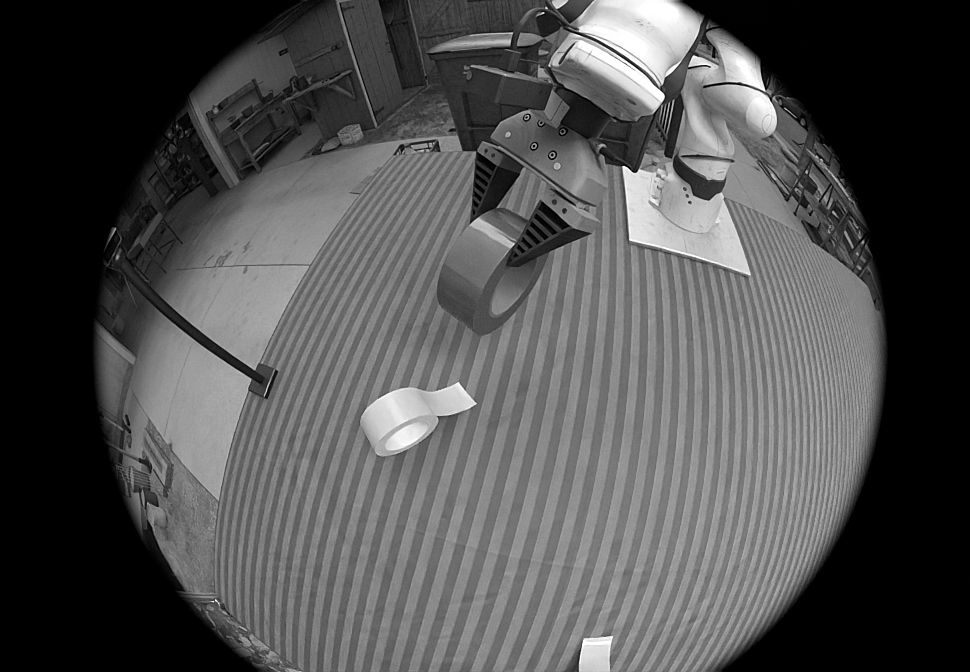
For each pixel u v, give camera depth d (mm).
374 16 1622
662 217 569
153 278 2480
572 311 499
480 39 1080
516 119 219
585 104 176
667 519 341
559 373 455
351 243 633
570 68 131
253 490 406
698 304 482
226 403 1386
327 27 1353
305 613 304
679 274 513
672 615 265
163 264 2546
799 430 346
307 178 2387
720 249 521
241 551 349
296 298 582
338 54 1736
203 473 1192
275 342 539
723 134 351
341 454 430
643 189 615
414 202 670
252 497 400
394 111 2858
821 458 305
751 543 287
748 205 1713
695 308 479
